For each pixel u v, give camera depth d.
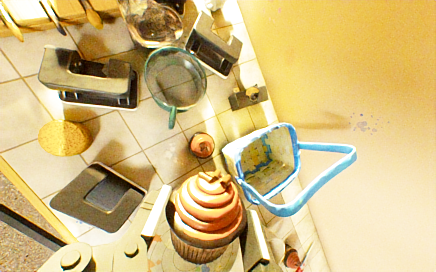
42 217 0.918
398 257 0.353
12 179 0.250
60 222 0.279
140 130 0.321
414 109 0.219
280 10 0.311
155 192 0.097
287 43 0.332
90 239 0.299
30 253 0.908
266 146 0.443
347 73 0.267
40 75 0.209
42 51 0.254
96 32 0.281
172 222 0.095
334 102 0.308
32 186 0.261
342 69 0.270
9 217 0.720
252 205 0.457
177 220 0.096
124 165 0.314
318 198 0.493
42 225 0.921
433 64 0.188
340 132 0.328
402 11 0.188
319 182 0.222
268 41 0.370
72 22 0.261
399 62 0.210
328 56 0.279
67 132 0.253
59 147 0.251
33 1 0.229
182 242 0.096
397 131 0.247
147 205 0.087
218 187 0.101
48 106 0.262
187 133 0.362
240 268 0.455
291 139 0.368
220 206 0.097
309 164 0.454
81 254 0.055
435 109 0.203
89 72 0.272
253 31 0.394
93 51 0.281
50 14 0.235
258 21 0.367
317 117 0.357
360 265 0.477
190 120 0.363
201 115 0.373
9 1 0.220
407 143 0.244
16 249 0.883
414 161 0.247
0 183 0.839
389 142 0.263
